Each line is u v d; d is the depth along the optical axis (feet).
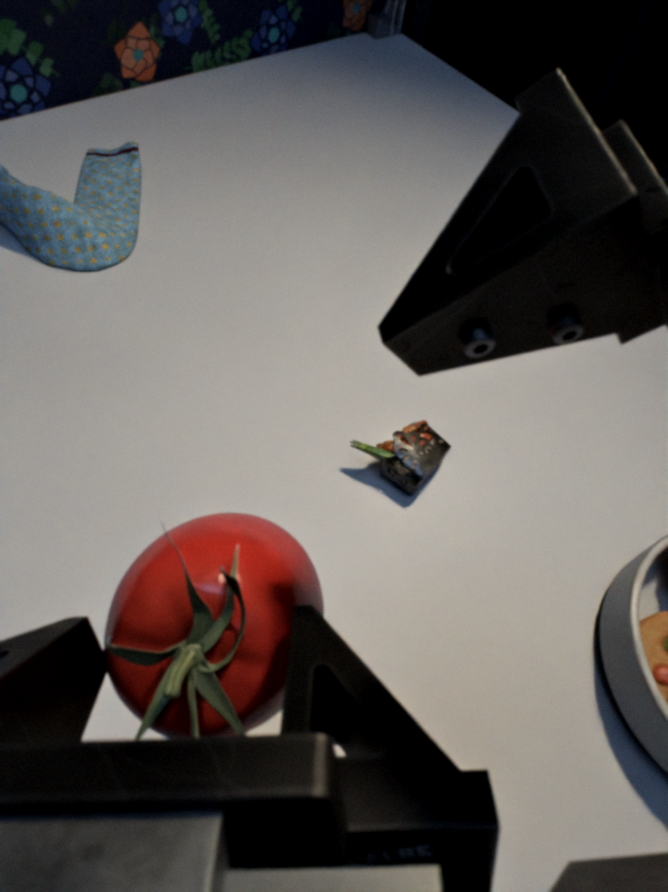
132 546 1.387
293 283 1.930
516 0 3.628
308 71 2.690
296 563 0.459
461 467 1.629
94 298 1.784
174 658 0.381
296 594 0.428
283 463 1.561
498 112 2.716
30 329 1.689
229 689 0.387
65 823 0.199
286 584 0.424
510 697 1.315
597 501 1.627
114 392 1.611
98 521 1.409
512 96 6.161
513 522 1.557
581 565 1.515
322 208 2.161
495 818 0.255
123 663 0.386
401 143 2.466
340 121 2.496
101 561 1.358
